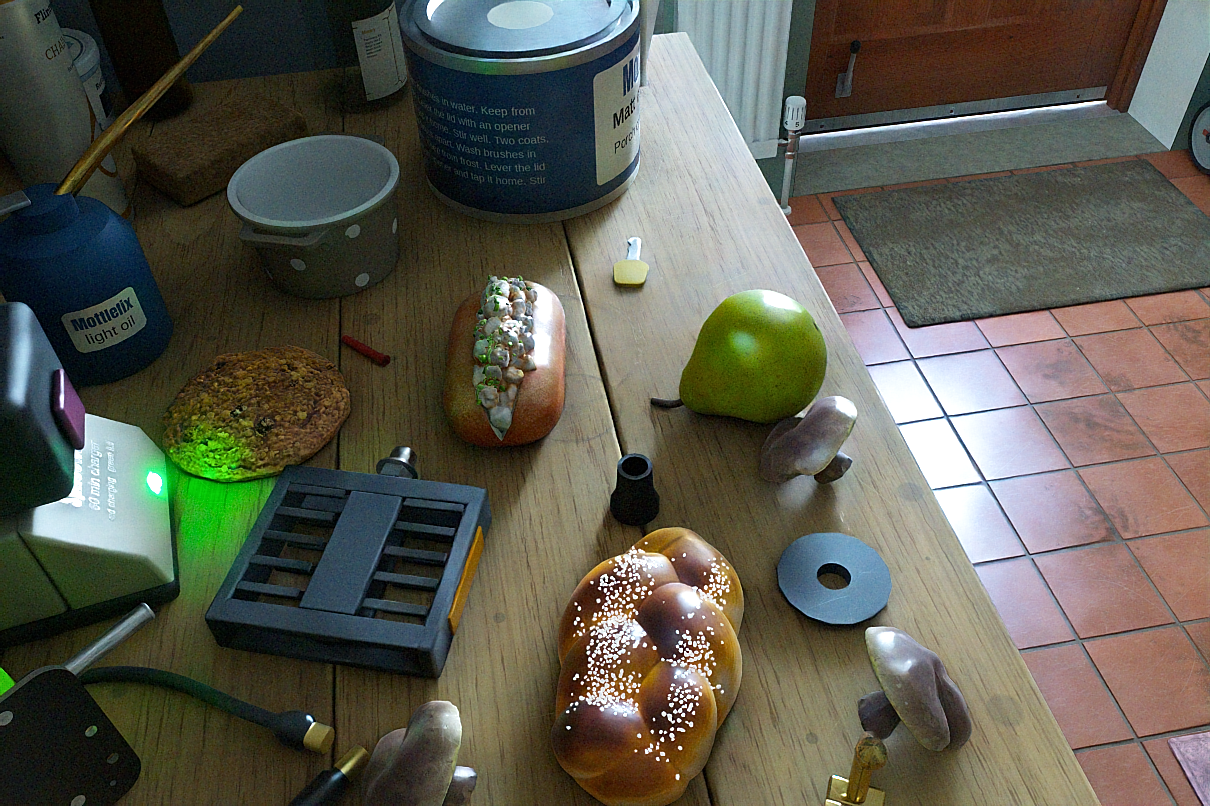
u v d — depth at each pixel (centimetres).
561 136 64.9
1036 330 196.6
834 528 49.7
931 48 238.0
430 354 59.8
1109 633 148.5
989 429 178.3
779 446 50.0
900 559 48.3
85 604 45.8
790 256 65.6
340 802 40.7
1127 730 137.7
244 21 90.5
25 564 43.1
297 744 41.3
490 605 47.1
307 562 46.0
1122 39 244.9
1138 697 141.1
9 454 40.2
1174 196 226.2
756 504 51.0
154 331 59.3
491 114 63.6
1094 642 147.5
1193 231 216.7
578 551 49.2
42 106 62.2
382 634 43.3
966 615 46.0
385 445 54.7
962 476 170.8
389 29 77.6
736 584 44.6
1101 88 253.0
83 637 46.6
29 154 64.0
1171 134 239.6
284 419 54.3
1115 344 193.0
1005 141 245.8
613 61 64.0
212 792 41.1
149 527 47.0
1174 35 234.0
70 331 55.7
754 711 42.9
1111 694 141.8
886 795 40.2
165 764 42.1
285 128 74.5
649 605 42.4
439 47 63.8
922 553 48.5
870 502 50.8
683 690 39.6
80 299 54.7
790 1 193.1
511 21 66.2
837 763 41.2
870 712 40.9
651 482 49.3
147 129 80.0
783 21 195.6
